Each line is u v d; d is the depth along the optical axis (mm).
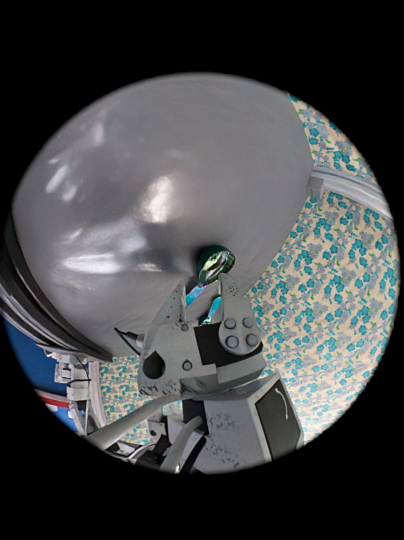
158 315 64
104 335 142
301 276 153
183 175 54
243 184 73
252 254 159
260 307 237
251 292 268
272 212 112
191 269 125
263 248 163
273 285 213
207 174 59
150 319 164
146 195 55
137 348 267
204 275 134
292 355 129
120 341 186
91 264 63
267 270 231
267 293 225
